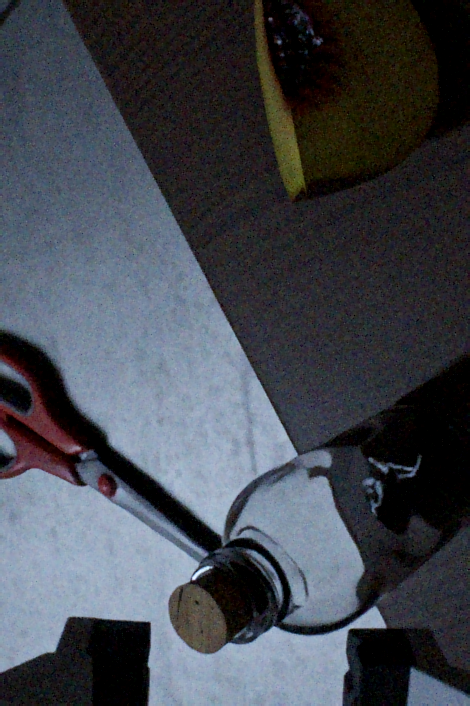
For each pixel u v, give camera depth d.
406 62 0.230
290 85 0.232
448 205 0.248
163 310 0.423
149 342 0.432
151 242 0.419
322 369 0.282
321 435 0.287
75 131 0.434
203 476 0.429
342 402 0.280
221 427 0.417
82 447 0.457
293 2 0.230
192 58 0.287
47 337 0.473
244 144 0.283
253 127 0.279
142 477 0.452
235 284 0.295
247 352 0.298
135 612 0.475
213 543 0.433
